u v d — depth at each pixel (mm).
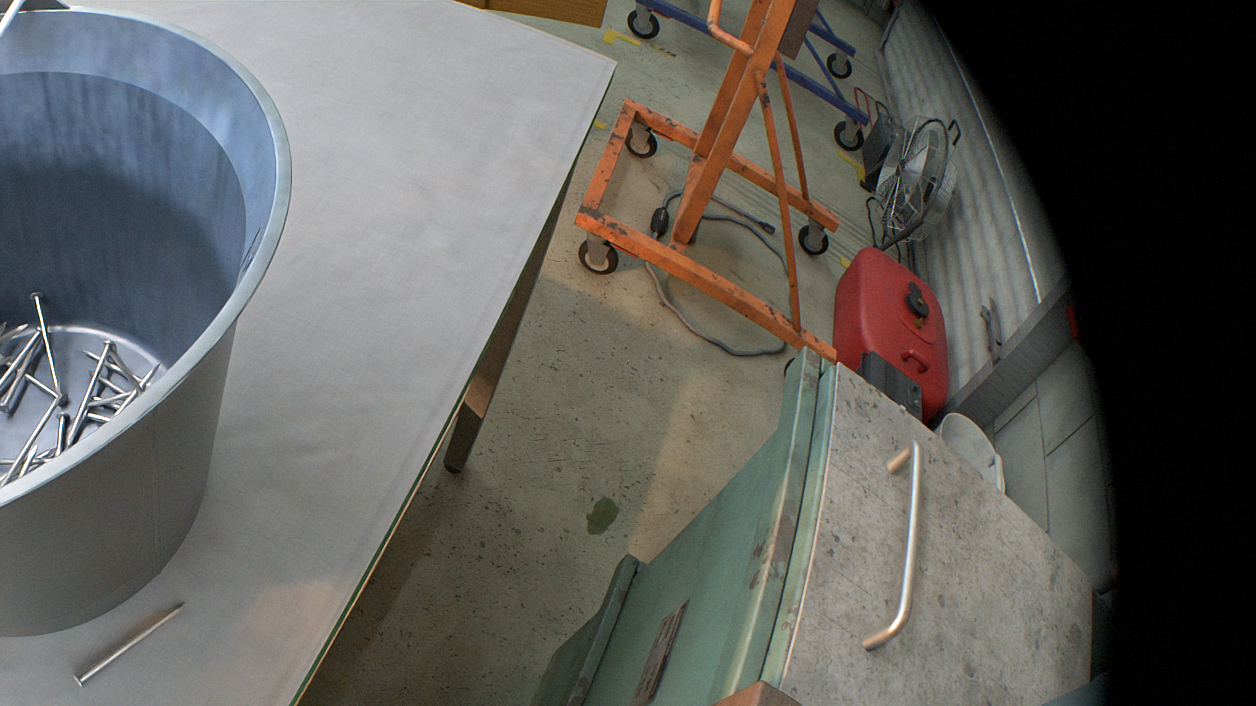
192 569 475
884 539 434
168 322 489
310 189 590
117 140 397
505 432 1528
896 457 441
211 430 385
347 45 675
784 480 487
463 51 667
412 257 556
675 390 1545
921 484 400
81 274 500
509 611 1391
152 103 361
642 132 1753
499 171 591
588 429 1520
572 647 1124
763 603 453
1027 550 415
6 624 419
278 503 487
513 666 1353
